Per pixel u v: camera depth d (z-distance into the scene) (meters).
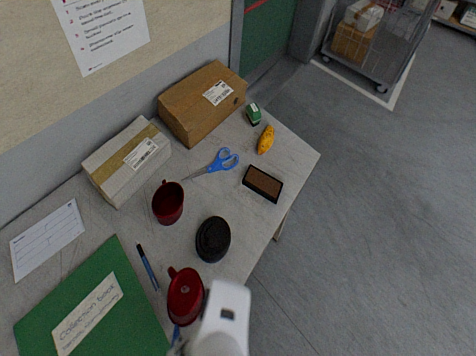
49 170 0.782
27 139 0.690
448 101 2.360
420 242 1.477
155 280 0.664
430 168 1.834
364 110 2.182
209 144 0.973
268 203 0.837
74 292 0.629
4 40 0.562
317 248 1.408
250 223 0.789
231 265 0.708
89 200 0.794
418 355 1.144
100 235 0.731
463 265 1.414
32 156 0.721
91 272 0.659
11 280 0.645
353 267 1.359
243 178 0.866
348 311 1.229
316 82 2.382
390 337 1.177
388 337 1.177
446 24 3.281
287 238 1.429
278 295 1.248
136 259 0.698
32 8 0.579
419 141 1.999
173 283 0.614
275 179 0.873
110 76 0.817
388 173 1.775
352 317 1.215
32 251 0.687
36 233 0.717
